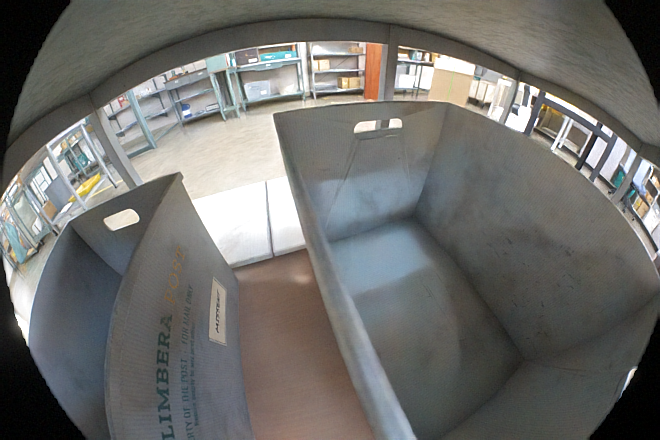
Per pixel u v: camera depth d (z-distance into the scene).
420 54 3.191
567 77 0.271
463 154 0.288
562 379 0.075
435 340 0.248
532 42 0.197
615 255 0.069
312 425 0.193
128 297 0.088
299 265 0.421
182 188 0.217
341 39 0.427
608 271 0.077
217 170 1.267
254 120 2.271
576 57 0.117
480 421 0.122
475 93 3.469
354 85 3.308
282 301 0.357
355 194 0.344
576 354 0.085
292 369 0.263
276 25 0.352
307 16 0.351
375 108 0.251
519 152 0.193
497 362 0.198
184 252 0.198
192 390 0.116
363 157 0.299
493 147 0.231
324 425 0.194
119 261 0.238
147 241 0.129
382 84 0.570
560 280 0.148
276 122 0.178
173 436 0.054
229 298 0.309
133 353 0.072
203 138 1.922
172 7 0.118
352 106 0.239
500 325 0.244
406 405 0.182
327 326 0.321
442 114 0.297
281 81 3.121
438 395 0.185
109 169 1.745
